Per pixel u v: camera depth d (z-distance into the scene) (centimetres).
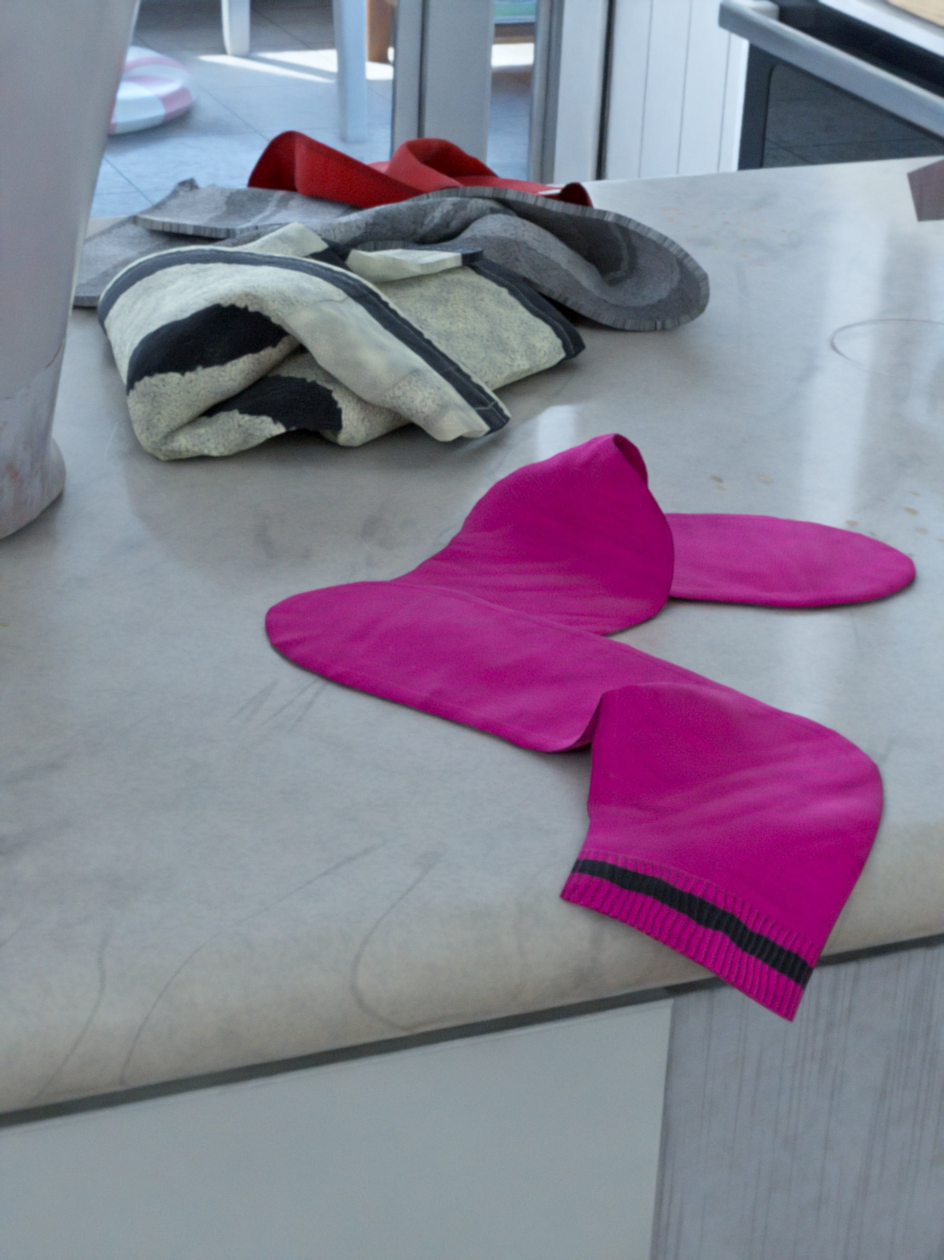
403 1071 70.6
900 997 77.0
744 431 99.5
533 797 73.7
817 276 116.7
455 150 121.2
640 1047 73.5
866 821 73.0
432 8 322.3
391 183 114.2
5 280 82.6
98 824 71.3
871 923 72.5
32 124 80.2
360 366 93.5
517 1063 72.0
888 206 126.9
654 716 75.1
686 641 83.1
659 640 83.0
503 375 100.7
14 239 82.0
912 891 72.7
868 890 72.1
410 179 116.0
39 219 82.2
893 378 105.4
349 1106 70.4
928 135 195.9
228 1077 68.9
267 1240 71.1
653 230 108.4
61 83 80.2
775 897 70.8
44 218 82.4
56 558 86.4
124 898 68.0
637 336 108.5
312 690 78.9
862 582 86.9
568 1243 75.3
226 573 86.0
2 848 69.9
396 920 67.8
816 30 208.3
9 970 64.8
